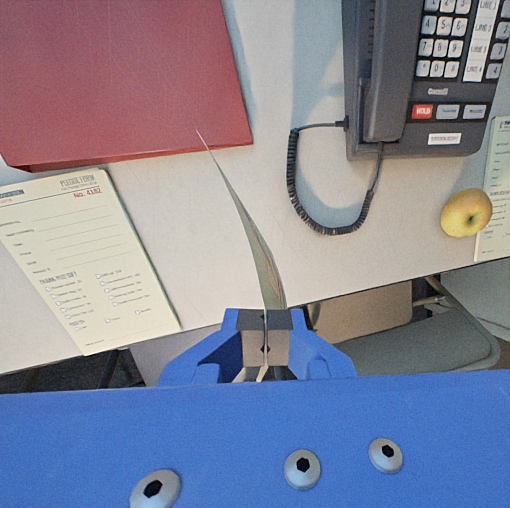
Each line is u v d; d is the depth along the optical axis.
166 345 0.681
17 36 0.225
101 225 0.303
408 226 0.400
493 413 0.053
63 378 1.049
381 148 0.307
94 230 0.303
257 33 0.278
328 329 0.777
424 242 0.416
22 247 0.293
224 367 0.077
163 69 0.260
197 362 0.064
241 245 0.353
